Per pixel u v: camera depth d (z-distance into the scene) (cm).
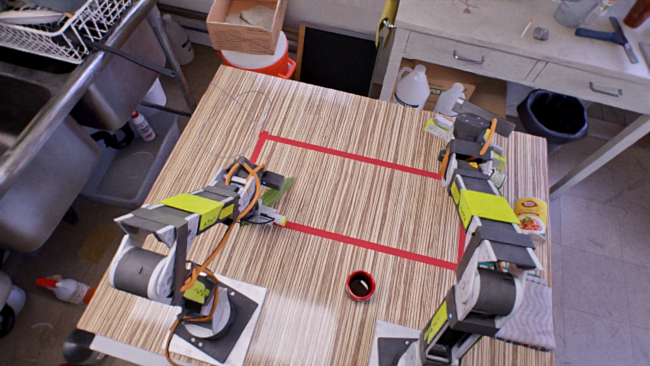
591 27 122.6
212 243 89.5
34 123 85.7
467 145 63.4
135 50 119.5
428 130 80.4
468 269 46.8
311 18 194.4
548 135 157.3
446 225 94.1
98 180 182.1
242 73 117.0
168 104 207.2
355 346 79.4
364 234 92.1
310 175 99.8
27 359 142.3
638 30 123.1
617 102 124.8
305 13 192.7
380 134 107.3
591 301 162.0
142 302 82.1
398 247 90.8
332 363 77.6
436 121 79.9
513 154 105.7
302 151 103.4
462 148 63.1
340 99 113.3
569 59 114.4
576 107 166.1
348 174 100.4
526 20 122.8
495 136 108.6
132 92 123.6
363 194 97.6
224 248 89.0
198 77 217.9
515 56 121.1
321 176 99.7
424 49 129.0
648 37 121.5
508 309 44.5
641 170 197.6
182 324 77.4
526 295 84.4
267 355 77.9
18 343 144.9
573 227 179.4
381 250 90.2
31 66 135.4
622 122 213.8
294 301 83.6
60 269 160.0
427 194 98.3
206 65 222.9
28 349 144.0
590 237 177.1
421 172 101.5
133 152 190.9
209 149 102.6
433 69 170.7
